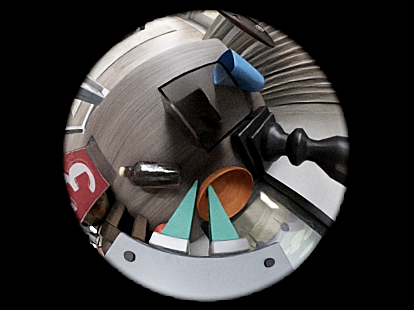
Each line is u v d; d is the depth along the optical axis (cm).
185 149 15.2
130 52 25.4
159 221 16.3
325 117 15.5
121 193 12.0
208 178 13.2
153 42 30.3
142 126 11.7
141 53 31.9
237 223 17.4
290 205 12.9
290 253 5.3
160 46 35.8
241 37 24.5
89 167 6.8
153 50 35.4
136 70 8.2
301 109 33.1
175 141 14.3
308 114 26.8
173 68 10.7
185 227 5.6
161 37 30.0
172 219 6.2
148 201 14.5
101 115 7.7
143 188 13.7
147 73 9.3
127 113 10.1
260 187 20.2
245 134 16.0
